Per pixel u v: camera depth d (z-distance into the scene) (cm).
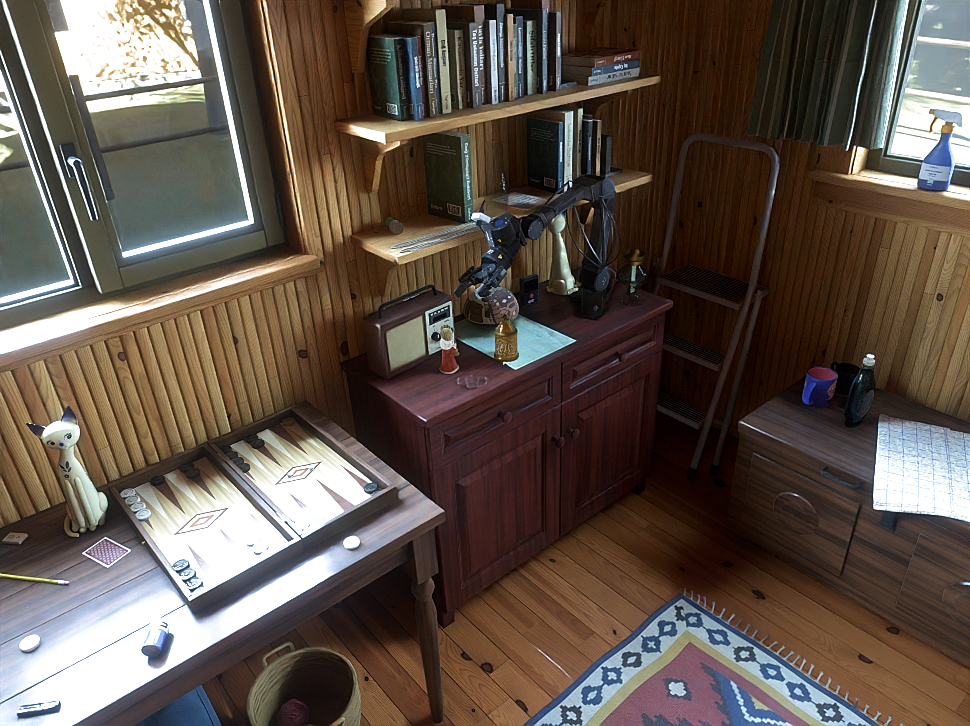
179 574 146.7
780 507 228.5
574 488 241.7
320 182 187.0
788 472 222.0
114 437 176.0
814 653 212.3
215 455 177.9
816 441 217.7
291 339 198.2
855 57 210.6
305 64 173.9
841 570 219.8
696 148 272.2
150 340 173.8
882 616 215.0
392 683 209.8
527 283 234.4
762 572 240.0
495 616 229.1
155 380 177.5
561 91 204.3
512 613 229.9
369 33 181.1
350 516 158.2
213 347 184.2
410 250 184.5
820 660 210.1
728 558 246.1
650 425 258.6
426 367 206.0
